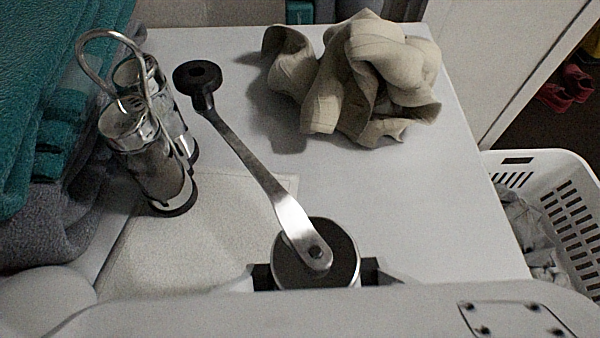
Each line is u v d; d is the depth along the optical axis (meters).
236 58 0.449
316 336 0.111
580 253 1.279
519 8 0.830
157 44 0.468
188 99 0.407
